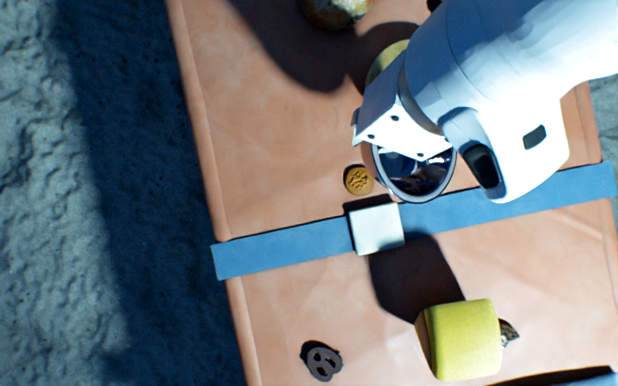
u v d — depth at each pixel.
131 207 1.087
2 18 1.065
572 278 0.594
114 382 1.094
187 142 1.090
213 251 0.565
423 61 0.247
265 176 0.572
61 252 1.082
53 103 1.074
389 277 0.586
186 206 1.093
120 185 1.085
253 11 0.569
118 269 1.089
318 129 0.577
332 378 0.583
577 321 0.596
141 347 1.095
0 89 1.068
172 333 1.098
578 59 0.181
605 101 1.135
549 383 0.597
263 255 0.571
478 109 0.236
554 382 0.597
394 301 0.587
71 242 1.083
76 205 1.081
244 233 0.571
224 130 0.568
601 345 0.596
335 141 0.578
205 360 1.103
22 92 1.070
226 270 0.567
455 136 0.260
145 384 1.098
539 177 0.261
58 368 1.087
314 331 0.581
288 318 0.578
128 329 1.093
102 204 1.084
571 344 0.596
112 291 1.089
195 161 1.092
